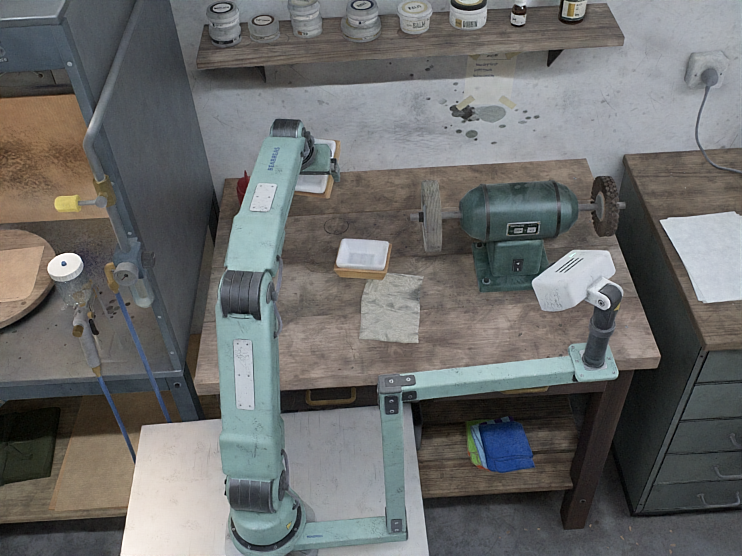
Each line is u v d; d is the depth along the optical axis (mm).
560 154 2091
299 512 1386
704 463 2018
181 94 1777
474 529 2280
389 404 1088
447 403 2328
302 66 1868
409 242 1890
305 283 1805
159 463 1581
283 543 1347
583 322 1695
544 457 2190
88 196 1940
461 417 2291
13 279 1789
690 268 1764
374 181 2059
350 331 1699
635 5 1798
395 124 1998
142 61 1478
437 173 2074
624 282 1774
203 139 2003
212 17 1657
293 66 1867
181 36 1799
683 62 1910
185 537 1468
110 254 1895
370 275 1786
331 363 1639
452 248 1870
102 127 1225
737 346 1627
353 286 1794
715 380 1761
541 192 1641
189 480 1552
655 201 1935
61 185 1912
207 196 1997
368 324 1710
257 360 1174
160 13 1631
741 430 1914
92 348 1544
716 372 1739
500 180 2044
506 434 2204
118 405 2297
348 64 1870
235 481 1259
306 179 1601
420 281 1796
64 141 1822
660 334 1910
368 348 1664
